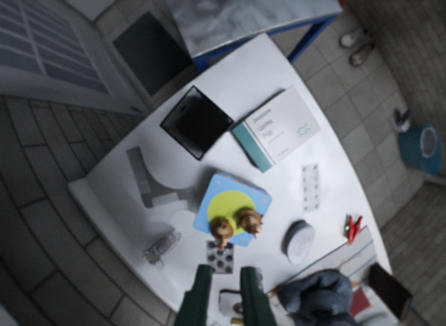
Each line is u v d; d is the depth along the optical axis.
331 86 1.100
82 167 0.364
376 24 0.903
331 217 0.331
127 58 1.110
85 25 0.887
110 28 1.083
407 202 1.192
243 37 0.307
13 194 0.182
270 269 0.351
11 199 0.175
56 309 0.146
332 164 0.316
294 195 0.327
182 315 0.069
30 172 0.230
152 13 1.064
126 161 0.328
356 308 0.358
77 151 0.374
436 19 0.491
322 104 1.120
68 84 0.476
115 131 0.598
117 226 0.342
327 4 0.286
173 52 1.099
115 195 0.339
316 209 0.327
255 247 0.344
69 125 0.390
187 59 1.104
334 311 0.251
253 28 0.303
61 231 0.232
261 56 0.295
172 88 1.138
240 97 0.306
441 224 0.785
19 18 0.335
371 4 0.821
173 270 0.358
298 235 0.308
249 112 0.309
